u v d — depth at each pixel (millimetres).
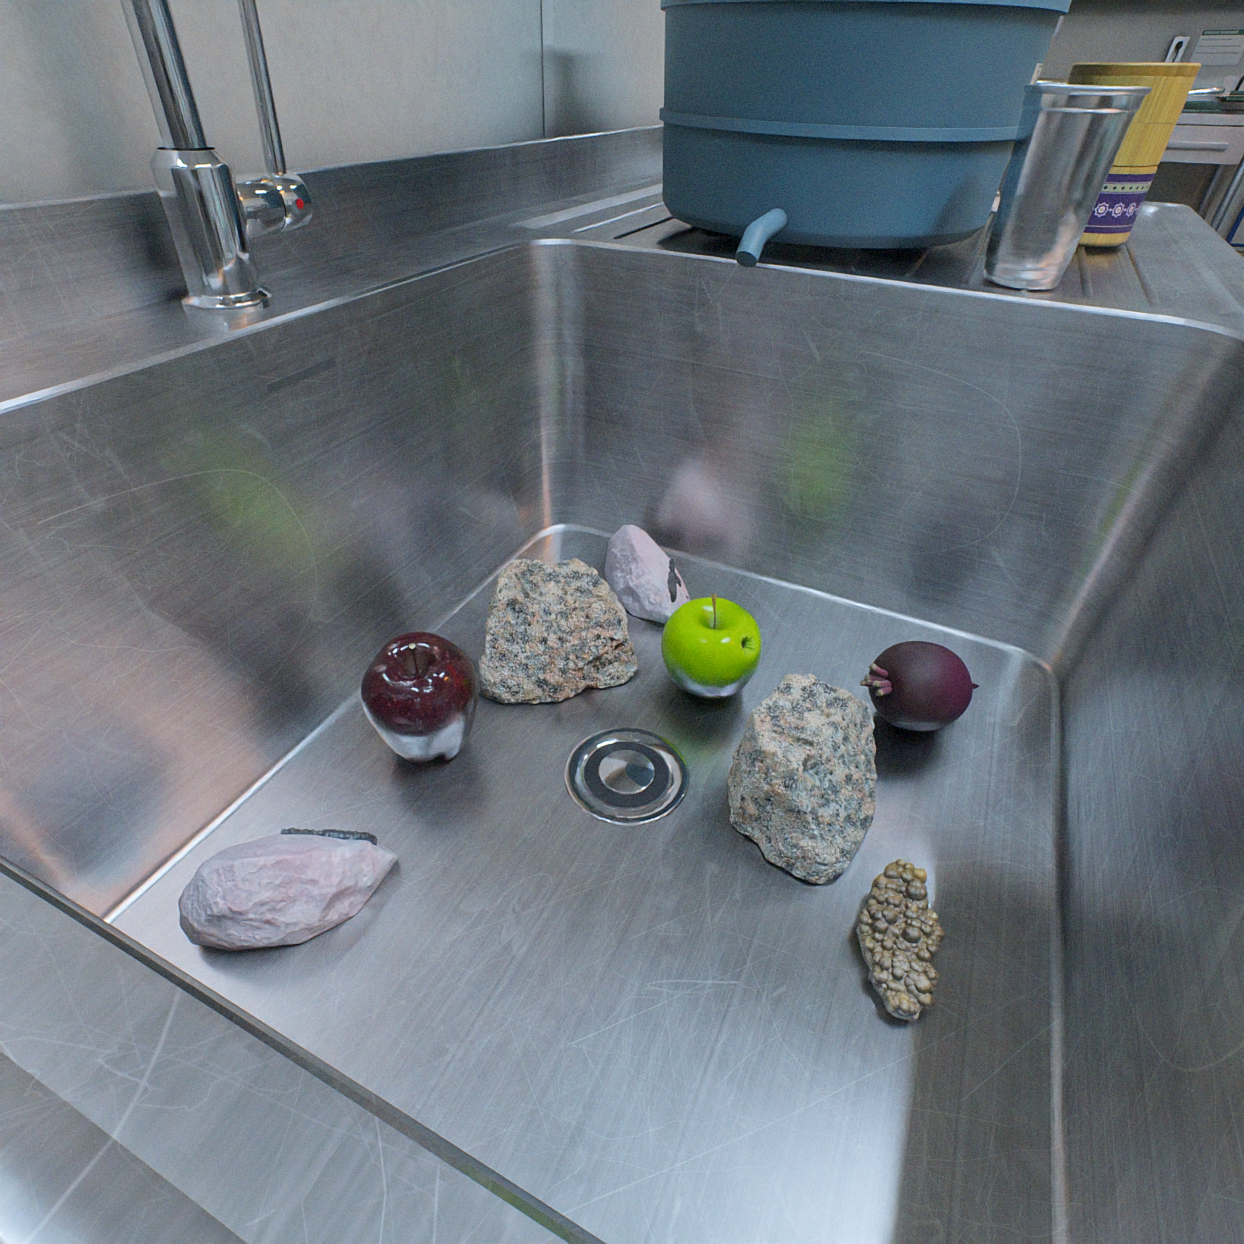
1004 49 548
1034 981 420
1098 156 515
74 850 406
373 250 596
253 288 450
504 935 433
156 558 406
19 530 342
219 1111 111
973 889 466
